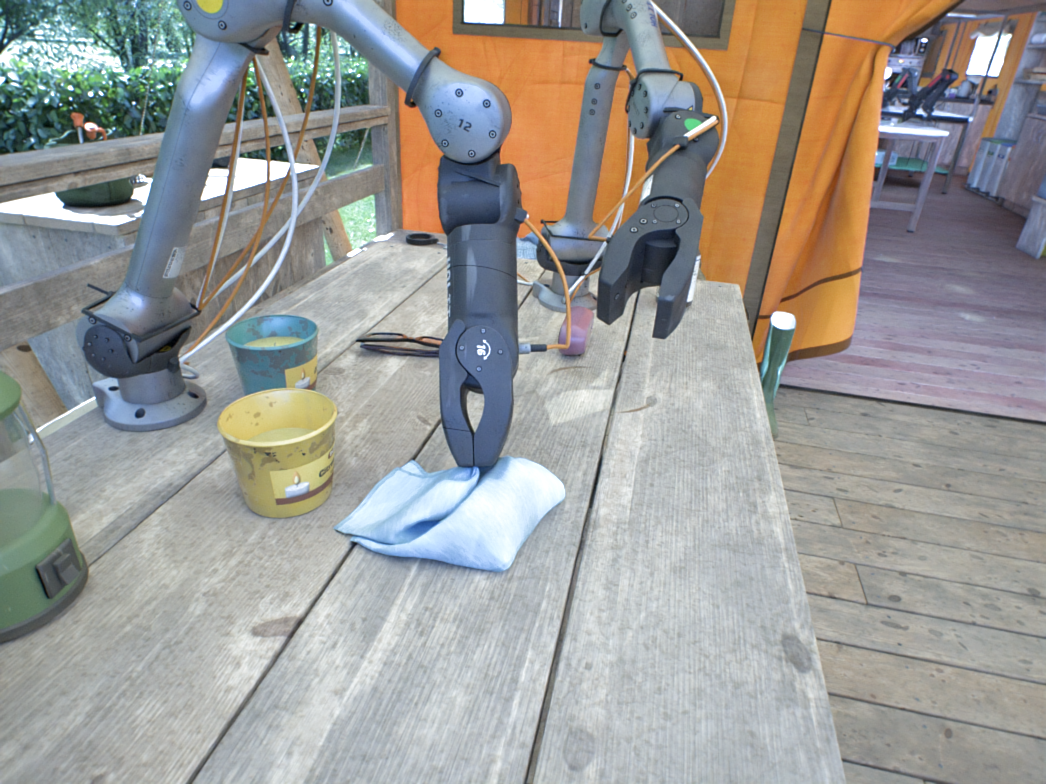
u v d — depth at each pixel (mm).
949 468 2174
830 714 447
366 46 546
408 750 407
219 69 577
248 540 569
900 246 4932
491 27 2293
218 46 574
